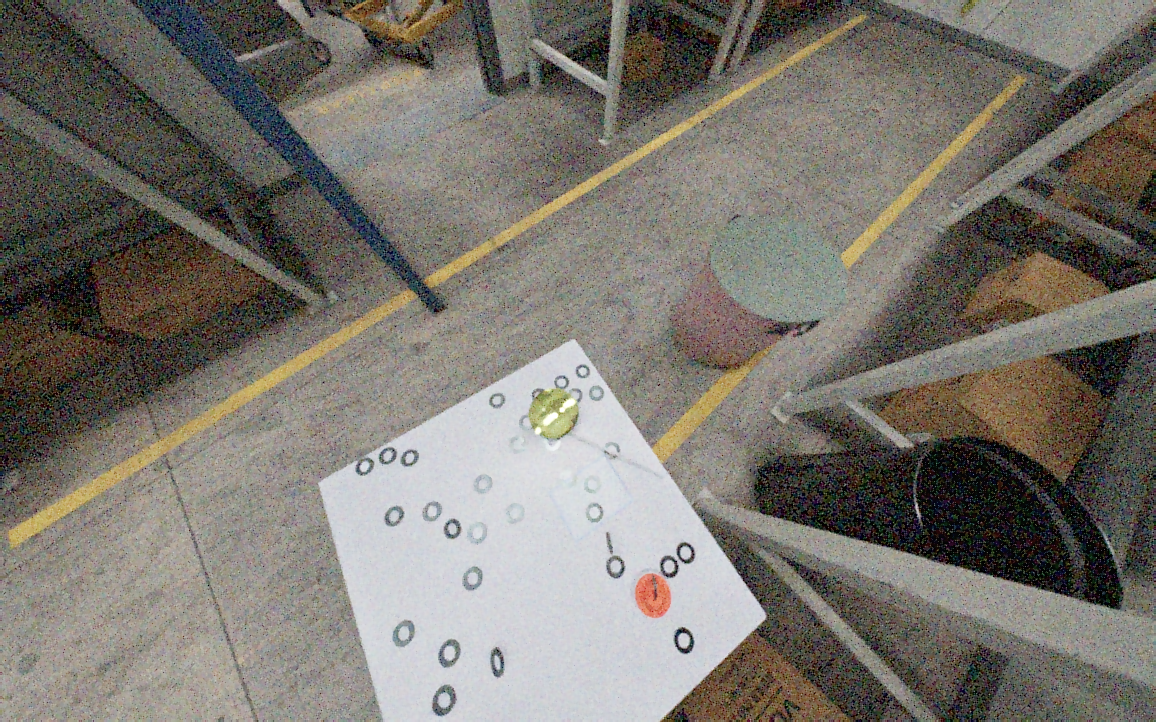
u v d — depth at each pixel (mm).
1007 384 678
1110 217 1004
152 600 659
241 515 726
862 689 619
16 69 685
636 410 842
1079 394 671
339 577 681
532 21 1229
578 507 360
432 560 338
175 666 617
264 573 681
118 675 611
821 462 588
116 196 901
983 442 423
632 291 1000
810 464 611
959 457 462
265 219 1102
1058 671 182
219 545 701
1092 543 375
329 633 642
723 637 315
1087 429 640
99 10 700
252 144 1011
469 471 375
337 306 961
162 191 581
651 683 300
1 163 750
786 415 838
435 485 368
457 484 369
